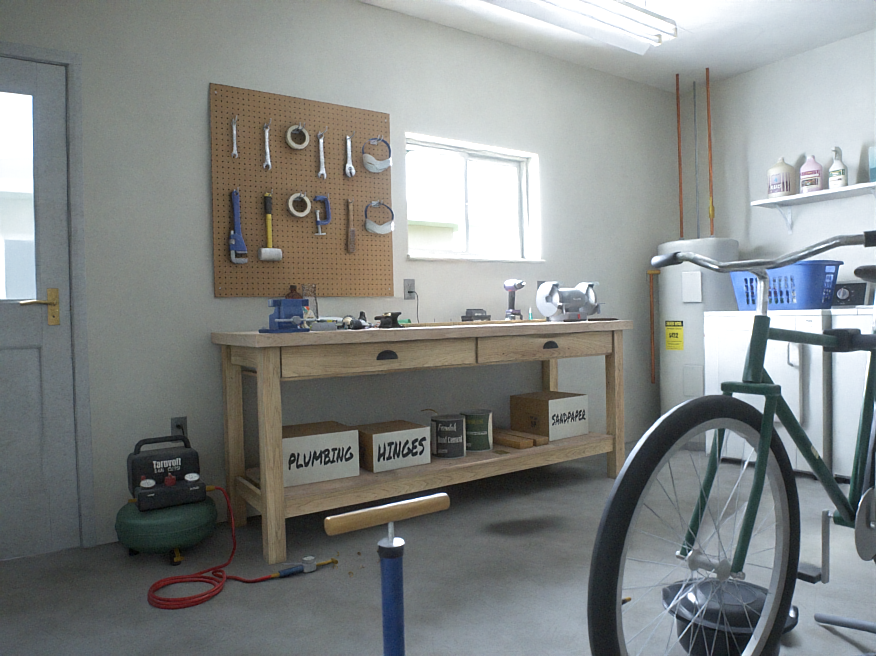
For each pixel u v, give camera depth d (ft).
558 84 13.225
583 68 13.649
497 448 10.388
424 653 5.546
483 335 9.306
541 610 6.308
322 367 8.085
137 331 8.713
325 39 10.274
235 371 9.087
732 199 14.491
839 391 10.355
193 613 6.387
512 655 5.473
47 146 8.092
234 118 9.379
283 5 9.870
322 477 8.539
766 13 11.240
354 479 8.603
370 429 9.346
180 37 9.007
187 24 9.059
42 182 8.064
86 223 8.351
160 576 7.343
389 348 8.633
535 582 6.984
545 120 13.013
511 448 10.359
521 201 13.255
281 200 9.794
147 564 7.717
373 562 7.684
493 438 10.828
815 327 10.536
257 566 7.619
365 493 8.474
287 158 9.845
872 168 11.487
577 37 12.217
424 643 5.720
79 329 8.271
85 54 8.322
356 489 8.399
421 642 5.740
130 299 8.661
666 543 8.032
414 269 11.241
